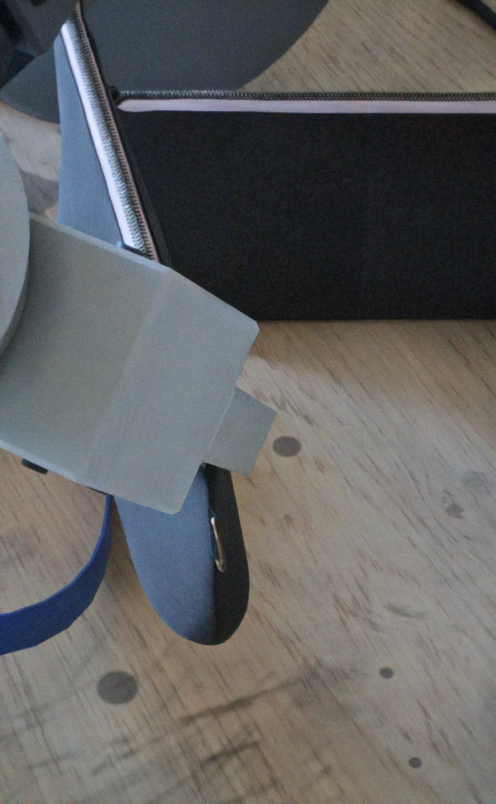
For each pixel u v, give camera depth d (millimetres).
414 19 1037
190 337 455
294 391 859
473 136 831
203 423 477
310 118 825
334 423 846
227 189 843
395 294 876
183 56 905
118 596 784
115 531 806
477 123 829
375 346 877
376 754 736
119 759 733
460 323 887
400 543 803
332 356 873
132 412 444
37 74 878
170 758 734
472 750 737
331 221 850
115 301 439
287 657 765
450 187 844
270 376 864
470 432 843
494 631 774
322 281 870
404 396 857
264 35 917
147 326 436
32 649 766
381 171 838
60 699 751
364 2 1047
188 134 828
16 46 430
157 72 905
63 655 764
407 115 826
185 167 838
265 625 775
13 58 932
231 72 923
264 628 774
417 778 729
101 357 438
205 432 480
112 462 444
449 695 754
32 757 734
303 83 1001
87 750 736
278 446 837
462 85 1001
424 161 837
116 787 725
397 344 878
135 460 454
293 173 838
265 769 731
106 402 436
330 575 792
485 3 1047
